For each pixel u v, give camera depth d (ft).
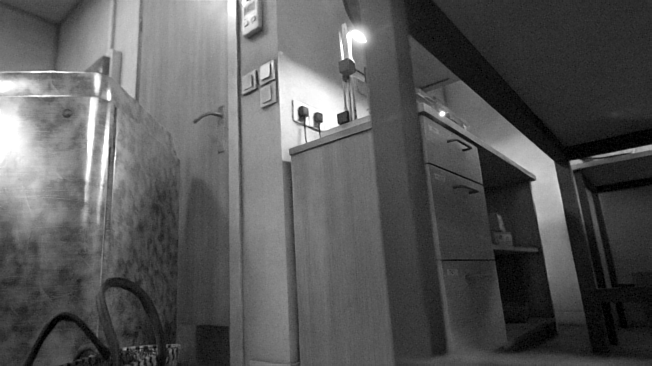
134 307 4.214
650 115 4.452
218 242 5.288
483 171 6.073
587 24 2.687
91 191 3.681
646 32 2.826
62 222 3.557
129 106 4.479
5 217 3.506
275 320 4.435
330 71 5.890
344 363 3.858
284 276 4.442
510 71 3.258
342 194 4.157
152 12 7.504
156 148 5.045
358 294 3.868
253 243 4.837
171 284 5.269
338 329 3.956
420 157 1.789
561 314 7.340
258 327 4.586
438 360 1.489
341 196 4.162
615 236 7.037
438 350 1.570
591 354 4.816
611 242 7.061
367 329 3.753
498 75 3.248
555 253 7.575
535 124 4.078
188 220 5.798
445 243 3.566
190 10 6.614
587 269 5.079
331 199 4.240
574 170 5.847
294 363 4.226
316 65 5.644
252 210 4.932
